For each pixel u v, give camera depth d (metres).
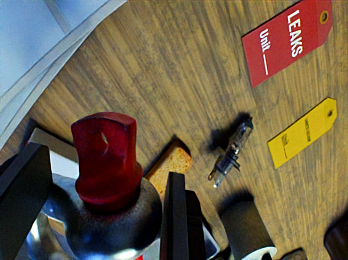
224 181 0.344
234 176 0.342
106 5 0.175
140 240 0.070
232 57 0.242
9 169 0.068
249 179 0.353
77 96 0.231
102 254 0.065
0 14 0.158
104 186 0.069
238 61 0.246
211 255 0.398
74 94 0.230
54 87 0.221
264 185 0.369
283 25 0.231
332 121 0.323
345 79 0.288
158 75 0.237
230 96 0.267
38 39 0.176
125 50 0.217
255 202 0.389
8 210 0.062
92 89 0.231
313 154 0.355
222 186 0.349
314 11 0.229
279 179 0.369
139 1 0.198
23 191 0.070
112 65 0.222
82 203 0.077
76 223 0.070
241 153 0.320
